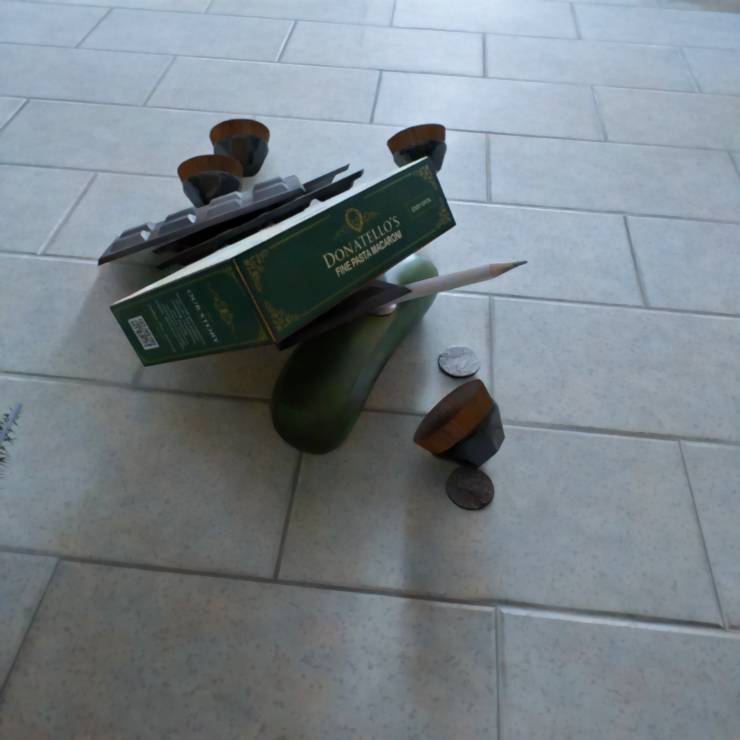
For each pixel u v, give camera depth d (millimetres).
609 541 303
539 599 284
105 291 404
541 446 337
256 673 262
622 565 296
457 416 297
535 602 284
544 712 255
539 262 433
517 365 373
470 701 257
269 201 382
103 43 630
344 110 558
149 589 283
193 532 301
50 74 586
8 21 657
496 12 703
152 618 275
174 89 574
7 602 278
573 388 363
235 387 357
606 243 448
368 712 254
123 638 269
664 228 461
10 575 285
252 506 310
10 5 683
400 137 462
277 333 248
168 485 316
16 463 322
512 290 414
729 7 729
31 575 286
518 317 398
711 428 347
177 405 348
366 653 268
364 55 627
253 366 367
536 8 713
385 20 682
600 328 394
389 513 310
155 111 548
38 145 510
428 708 255
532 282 420
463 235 450
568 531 306
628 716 255
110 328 384
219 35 648
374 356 328
